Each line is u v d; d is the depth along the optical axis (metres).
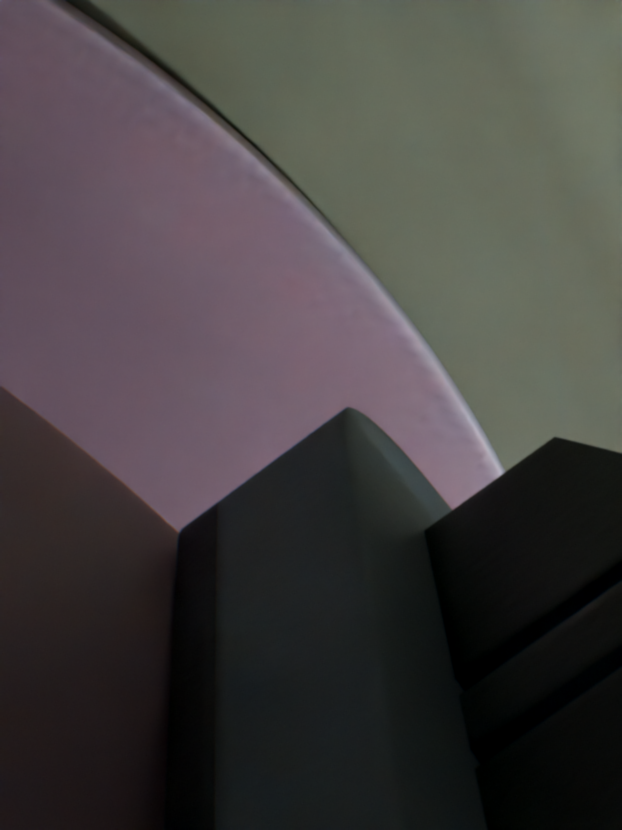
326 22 0.091
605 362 0.100
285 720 0.054
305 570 0.061
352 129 0.093
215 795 0.053
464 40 0.091
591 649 0.056
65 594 0.060
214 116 0.093
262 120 0.093
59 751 0.055
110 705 0.058
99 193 0.094
